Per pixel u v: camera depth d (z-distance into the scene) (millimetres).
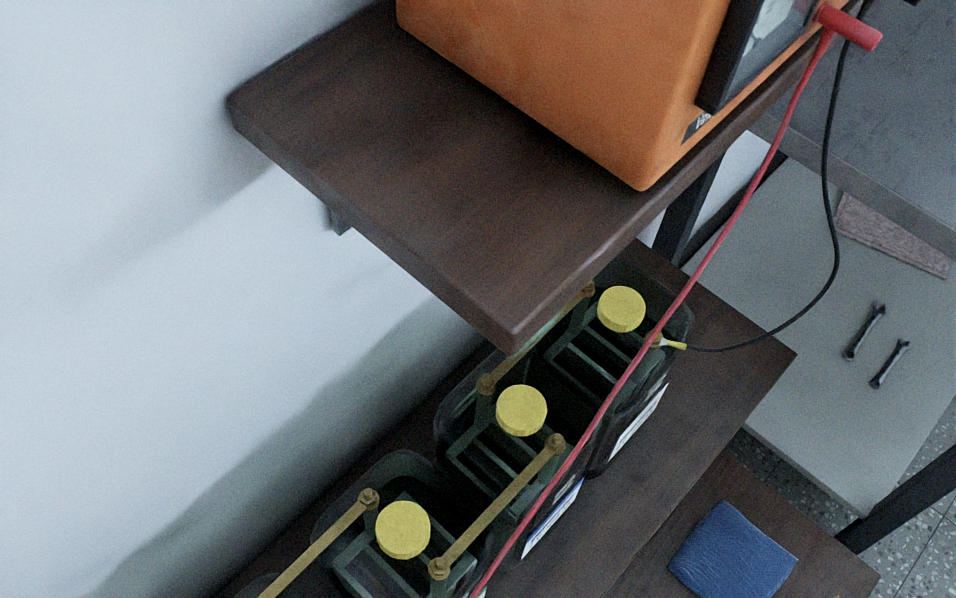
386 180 436
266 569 921
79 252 456
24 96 374
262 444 776
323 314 713
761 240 1708
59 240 440
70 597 676
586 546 951
